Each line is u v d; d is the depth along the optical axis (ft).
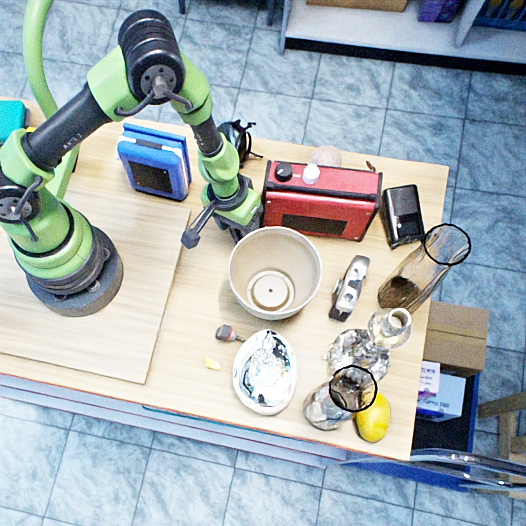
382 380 2.692
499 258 5.973
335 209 2.587
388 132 6.468
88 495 5.590
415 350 2.721
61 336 2.815
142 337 2.785
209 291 2.873
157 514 5.497
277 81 6.753
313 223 2.755
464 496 5.359
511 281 5.897
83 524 5.519
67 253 2.341
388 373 2.699
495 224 6.079
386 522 5.341
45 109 2.325
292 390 2.582
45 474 5.675
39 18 2.059
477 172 6.257
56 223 2.202
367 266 2.594
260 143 3.087
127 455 5.671
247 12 7.048
